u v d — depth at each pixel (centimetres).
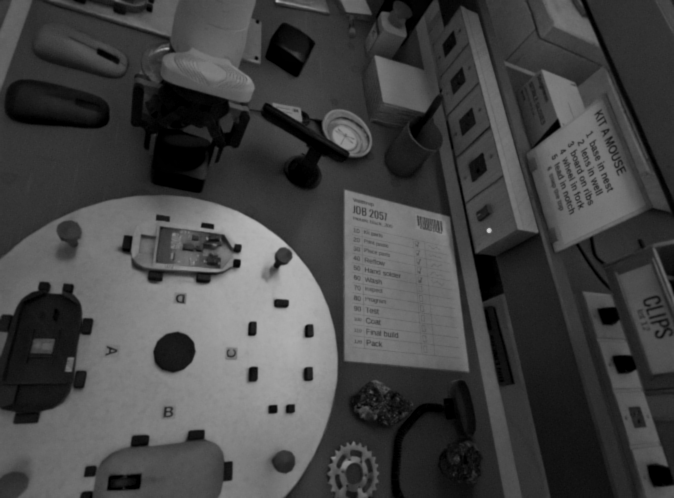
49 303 42.7
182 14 41.3
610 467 47.2
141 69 53.2
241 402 46.8
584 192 55.3
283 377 49.8
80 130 54.8
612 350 78.6
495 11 136.5
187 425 43.7
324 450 51.5
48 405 38.7
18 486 33.8
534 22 121.1
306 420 48.9
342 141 72.3
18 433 37.9
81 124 54.5
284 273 55.3
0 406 37.2
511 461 62.3
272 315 52.3
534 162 63.3
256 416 46.8
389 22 79.9
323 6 85.2
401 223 71.5
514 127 67.0
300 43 73.1
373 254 66.4
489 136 65.0
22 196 48.8
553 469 53.3
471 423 60.5
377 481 52.3
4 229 46.7
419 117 71.2
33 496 36.7
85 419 40.3
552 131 97.9
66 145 53.2
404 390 59.4
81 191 51.8
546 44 120.0
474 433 59.0
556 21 115.4
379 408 53.3
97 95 57.7
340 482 50.8
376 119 78.1
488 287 146.1
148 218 50.7
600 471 47.9
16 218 47.6
